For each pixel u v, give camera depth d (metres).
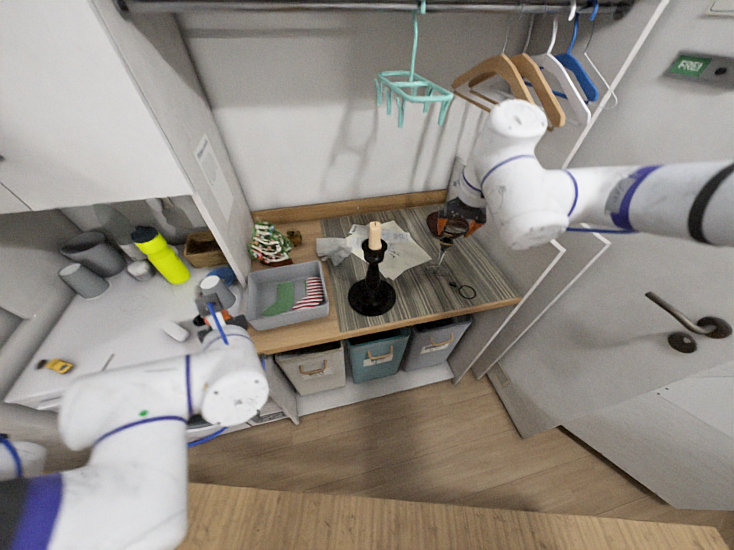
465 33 0.797
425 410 1.412
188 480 1.199
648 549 0.516
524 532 0.531
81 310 0.846
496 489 1.185
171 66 0.577
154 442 0.322
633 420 0.990
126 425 0.323
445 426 1.359
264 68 0.750
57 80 0.408
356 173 1.056
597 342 0.855
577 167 0.827
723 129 0.528
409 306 0.825
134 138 0.486
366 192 1.133
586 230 0.440
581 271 0.795
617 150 0.713
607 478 1.216
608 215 0.400
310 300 0.824
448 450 1.287
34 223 0.813
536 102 0.849
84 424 0.323
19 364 0.715
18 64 0.387
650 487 1.106
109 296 0.887
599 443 1.173
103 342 0.768
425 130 0.991
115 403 0.340
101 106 0.443
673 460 0.963
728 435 0.790
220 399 0.378
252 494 0.569
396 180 1.123
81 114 0.444
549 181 0.411
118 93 0.435
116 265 0.943
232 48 0.704
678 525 0.540
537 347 1.116
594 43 0.662
